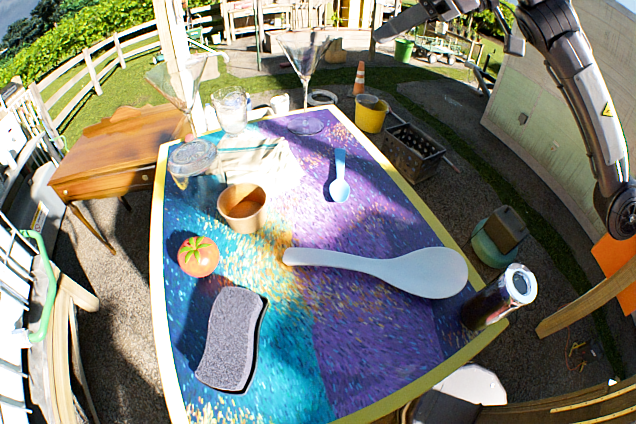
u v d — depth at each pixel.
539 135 1.909
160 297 0.289
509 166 2.124
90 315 1.075
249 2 4.928
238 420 0.197
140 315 1.144
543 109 1.748
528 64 1.698
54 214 1.382
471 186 1.887
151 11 5.212
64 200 0.928
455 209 1.712
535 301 1.170
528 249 1.450
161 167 0.469
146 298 1.219
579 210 1.584
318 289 0.309
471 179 1.947
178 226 0.369
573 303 0.808
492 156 2.215
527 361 0.918
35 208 1.123
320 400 0.218
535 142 1.990
